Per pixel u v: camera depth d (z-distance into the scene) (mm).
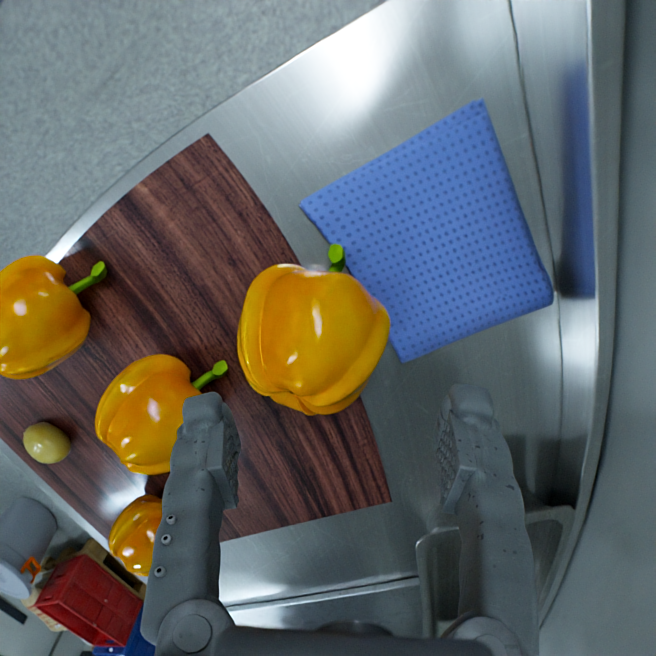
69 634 3510
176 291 202
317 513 358
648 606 106
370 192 105
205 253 173
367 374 156
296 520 376
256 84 59
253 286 152
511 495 63
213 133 93
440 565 364
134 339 243
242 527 410
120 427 225
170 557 87
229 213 144
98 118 335
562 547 206
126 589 2250
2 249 705
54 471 406
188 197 137
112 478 393
